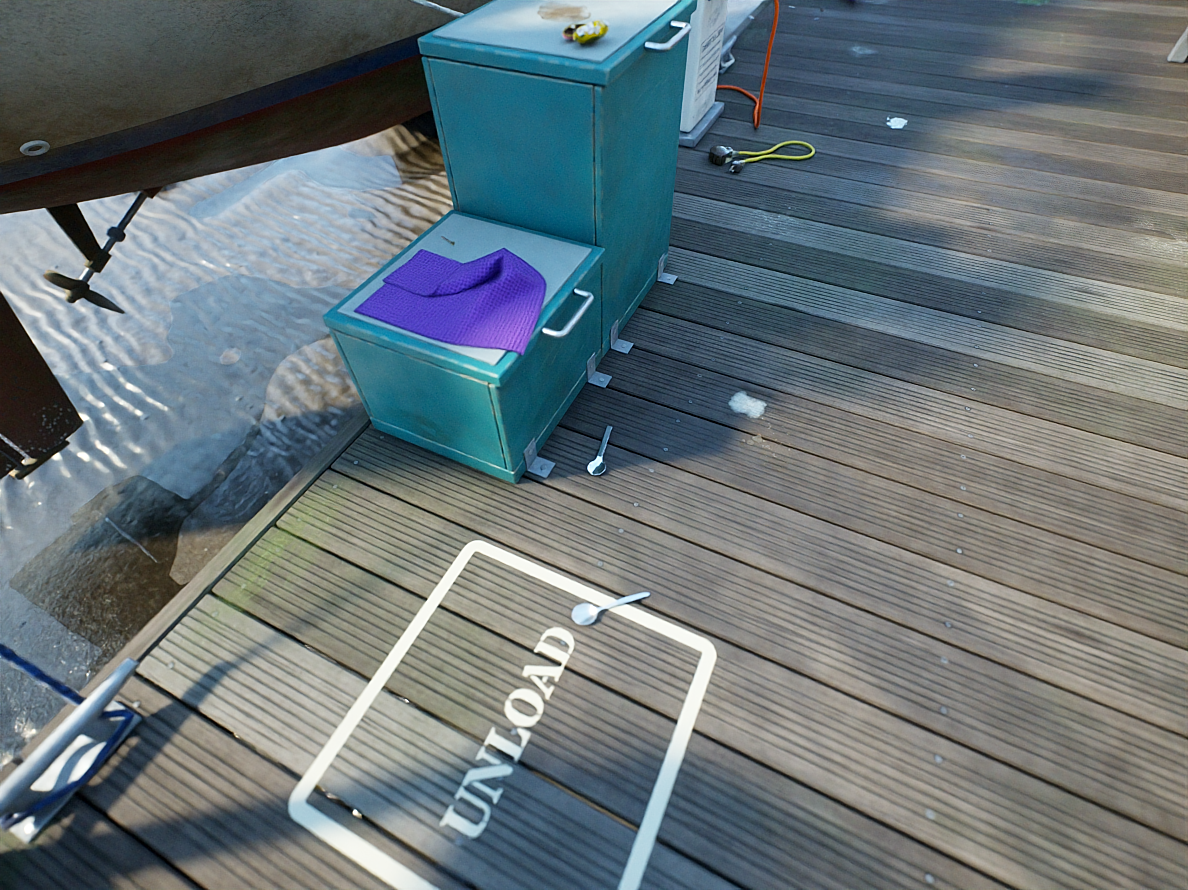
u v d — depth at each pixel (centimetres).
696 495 111.2
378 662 92.0
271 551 104.9
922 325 141.7
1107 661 90.6
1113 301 146.4
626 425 122.8
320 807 79.8
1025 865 74.7
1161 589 98.0
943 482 112.3
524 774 81.8
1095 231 166.4
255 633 95.4
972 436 119.5
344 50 170.2
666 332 141.7
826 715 86.1
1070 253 159.8
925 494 110.6
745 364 134.1
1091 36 266.6
